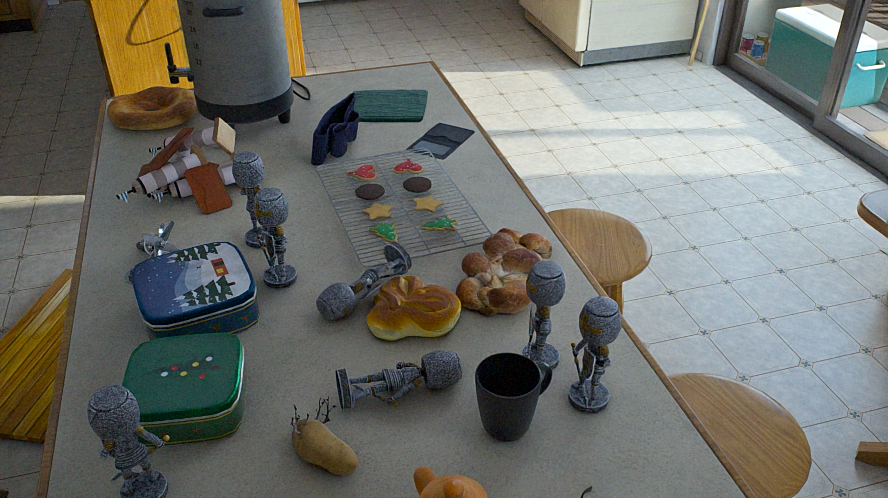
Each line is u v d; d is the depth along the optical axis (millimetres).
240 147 1846
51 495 1041
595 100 4240
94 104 4251
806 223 3237
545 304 1143
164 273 1323
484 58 4746
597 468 1070
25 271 3010
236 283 1298
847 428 2332
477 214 1566
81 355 1263
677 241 3138
